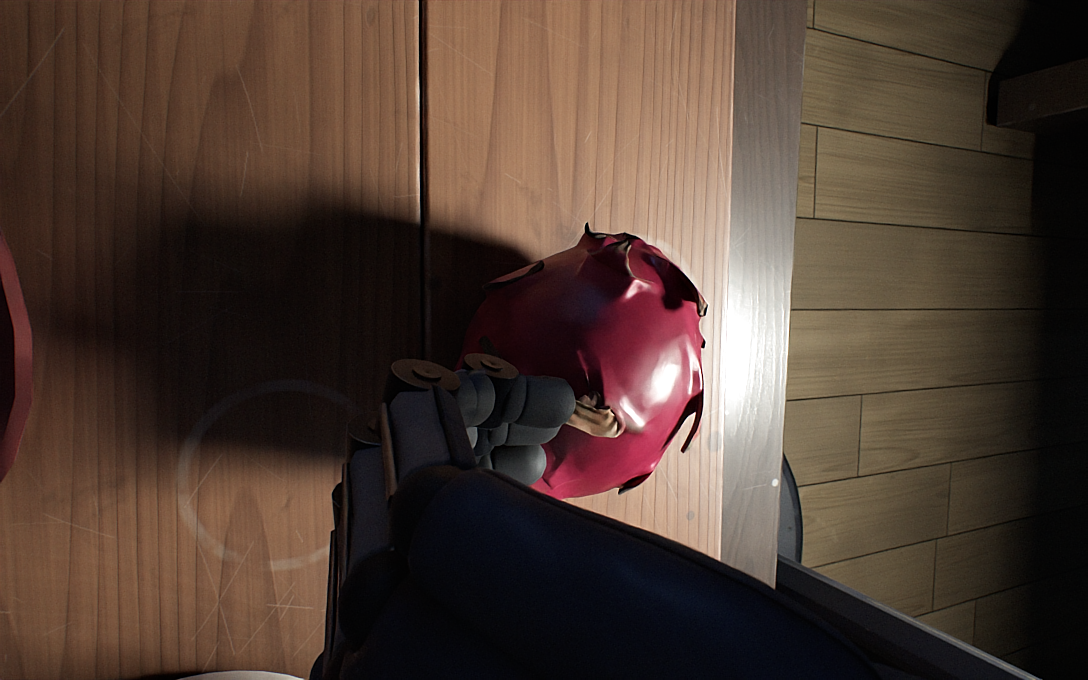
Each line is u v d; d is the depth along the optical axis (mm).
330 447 275
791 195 761
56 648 240
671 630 82
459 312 294
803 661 80
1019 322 1711
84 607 242
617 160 322
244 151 252
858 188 1424
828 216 1393
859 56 1394
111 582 245
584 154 314
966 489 1673
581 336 229
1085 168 1781
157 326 245
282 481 268
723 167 349
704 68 339
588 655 84
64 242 231
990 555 1740
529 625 87
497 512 94
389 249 279
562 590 87
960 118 1548
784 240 761
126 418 243
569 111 309
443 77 283
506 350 236
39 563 235
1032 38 1638
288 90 257
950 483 1643
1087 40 1736
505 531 92
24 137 224
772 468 782
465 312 295
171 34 239
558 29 303
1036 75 1475
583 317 232
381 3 269
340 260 271
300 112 260
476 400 142
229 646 264
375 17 269
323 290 269
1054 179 1726
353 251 273
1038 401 1776
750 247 741
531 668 90
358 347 277
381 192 276
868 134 1424
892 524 1561
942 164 1534
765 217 747
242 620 266
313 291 267
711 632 82
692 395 254
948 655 679
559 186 310
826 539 1470
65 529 238
